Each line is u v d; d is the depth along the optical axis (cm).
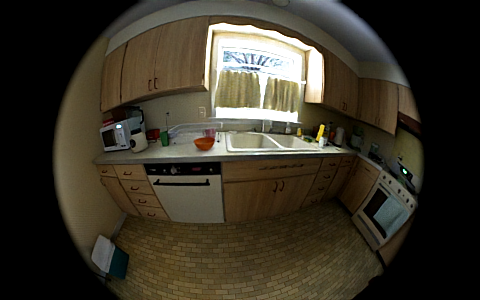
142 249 60.2
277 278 54.4
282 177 86.7
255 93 107.4
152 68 53.1
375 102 57.5
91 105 32.2
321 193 112.2
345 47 46.2
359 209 77.5
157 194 76.0
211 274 59.1
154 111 97.1
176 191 76.8
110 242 30.3
